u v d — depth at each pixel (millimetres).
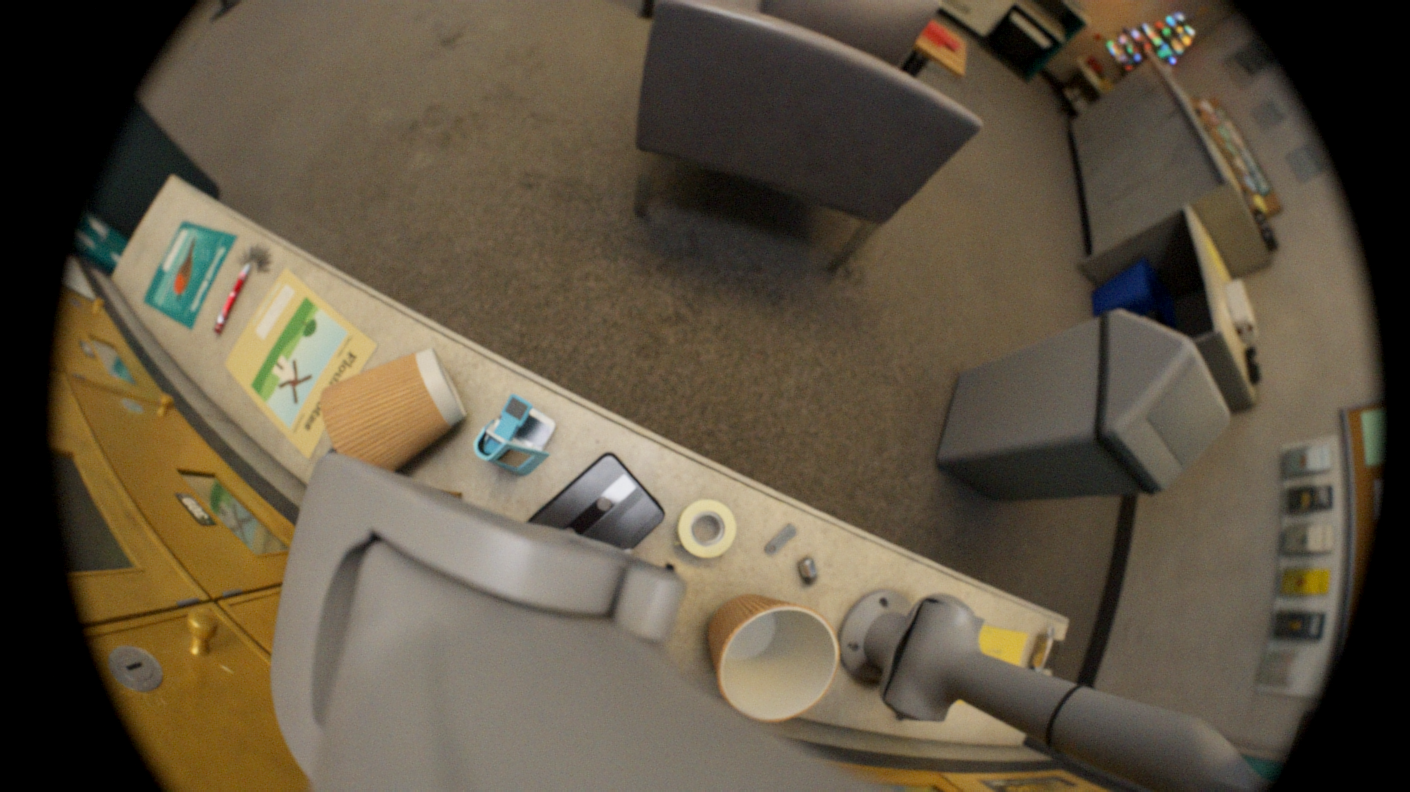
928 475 1295
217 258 317
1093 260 1676
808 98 706
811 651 344
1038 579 1349
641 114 815
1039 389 966
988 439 1090
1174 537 1194
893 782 286
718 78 693
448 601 51
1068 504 1450
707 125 824
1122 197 1527
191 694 61
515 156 1172
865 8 819
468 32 1224
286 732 53
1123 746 120
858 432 1260
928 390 1351
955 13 2030
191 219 305
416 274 1043
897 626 379
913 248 1456
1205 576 968
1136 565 1336
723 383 1191
